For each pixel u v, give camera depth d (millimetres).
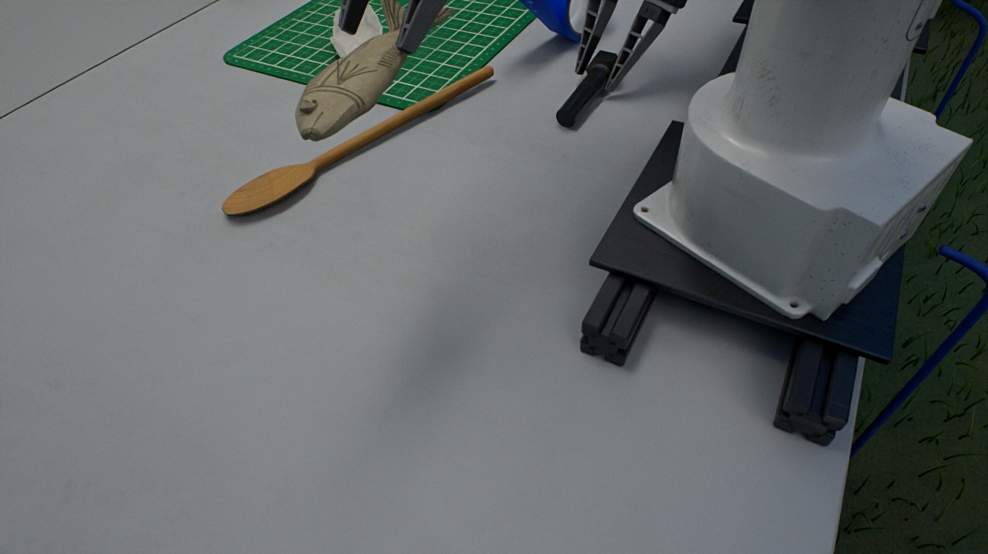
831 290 317
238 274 435
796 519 295
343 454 333
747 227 328
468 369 367
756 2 293
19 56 608
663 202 400
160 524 312
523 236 445
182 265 445
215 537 306
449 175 500
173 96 619
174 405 361
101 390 372
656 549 290
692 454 322
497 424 341
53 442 348
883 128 326
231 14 753
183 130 572
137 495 323
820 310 330
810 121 295
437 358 374
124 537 308
